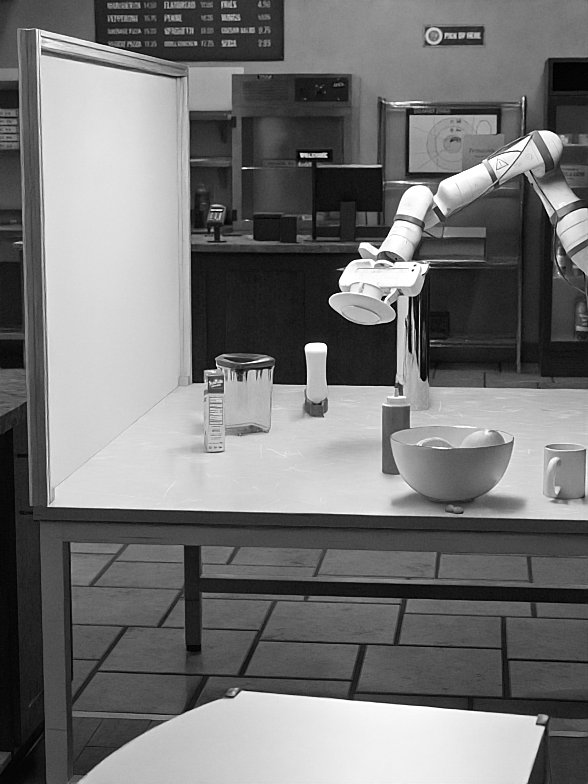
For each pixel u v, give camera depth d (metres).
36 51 3.018
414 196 3.743
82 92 3.493
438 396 4.481
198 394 4.521
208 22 10.793
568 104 9.996
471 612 5.188
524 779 1.791
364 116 10.782
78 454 3.510
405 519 3.074
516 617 5.145
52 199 3.262
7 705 3.676
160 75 4.339
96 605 5.268
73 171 3.426
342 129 10.018
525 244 10.787
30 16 10.938
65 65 3.346
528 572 5.676
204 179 10.967
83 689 4.478
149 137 4.208
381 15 10.670
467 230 10.409
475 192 3.775
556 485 3.209
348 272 3.715
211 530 3.130
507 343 10.891
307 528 3.108
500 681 4.528
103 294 3.720
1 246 10.429
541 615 5.153
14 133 10.671
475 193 3.777
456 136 10.719
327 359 8.361
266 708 2.014
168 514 3.124
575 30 10.543
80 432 3.525
